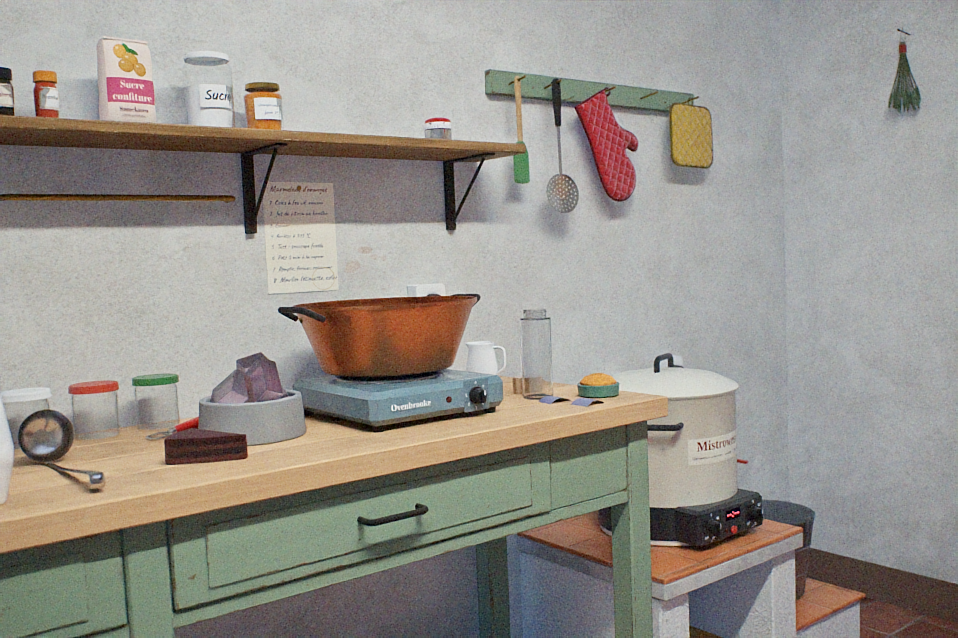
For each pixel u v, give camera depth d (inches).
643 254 104.59
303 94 77.83
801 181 118.81
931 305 106.38
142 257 69.91
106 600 47.64
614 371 102.21
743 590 91.57
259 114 70.13
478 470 62.53
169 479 50.73
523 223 93.38
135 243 69.56
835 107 114.15
